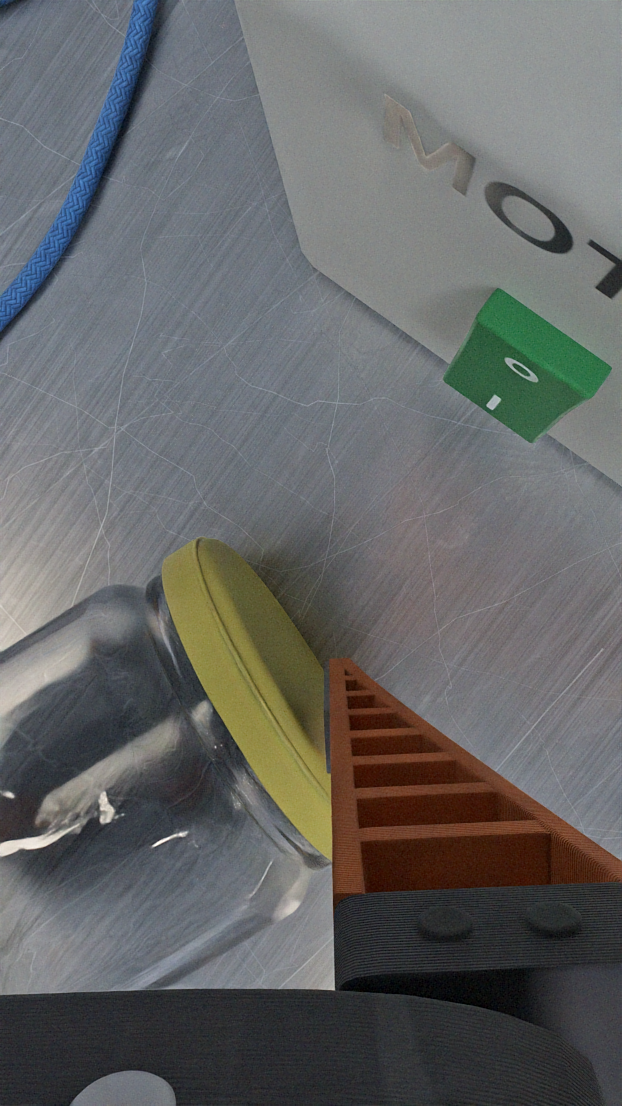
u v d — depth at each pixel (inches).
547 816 3.82
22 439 9.31
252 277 9.12
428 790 4.22
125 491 9.27
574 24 3.90
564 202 4.16
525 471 9.01
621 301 4.70
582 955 2.78
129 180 9.17
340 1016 2.28
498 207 4.57
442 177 4.76
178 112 9.12
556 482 9.00
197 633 6.53
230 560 7.76
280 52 4.68
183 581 6.87
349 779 4.41
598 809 9.07
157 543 9.26
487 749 9.12
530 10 3.91
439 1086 2.07
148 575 9.28
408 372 9.06
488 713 9.11
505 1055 2.22
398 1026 2.26
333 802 4.12
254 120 9.07
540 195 4.22
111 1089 1.98
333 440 9.12
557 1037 2.36
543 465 9.00
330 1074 2.08
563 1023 2.75
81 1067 2.12
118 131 9.02
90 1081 2.07
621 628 9.00
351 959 2.84
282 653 7.56
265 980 9.33
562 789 9.09
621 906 3.03
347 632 9.17
